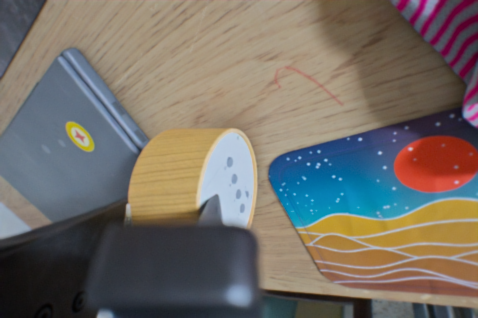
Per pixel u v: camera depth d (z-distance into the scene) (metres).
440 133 0.139
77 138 0.240
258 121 0.181
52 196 0.351
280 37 0.143
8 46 0.235
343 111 0.154
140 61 0.190
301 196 0.205
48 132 0.254
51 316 0.088
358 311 0.464
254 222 0.251
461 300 0.207
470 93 0.110
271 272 0.294
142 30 0.174
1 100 0.301
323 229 0.218
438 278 0.201
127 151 0.221
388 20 0.121
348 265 0.233
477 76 0.106
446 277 0.197
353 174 0.175
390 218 0.185
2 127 0.342
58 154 0.273
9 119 0.321
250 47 0.153
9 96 0.289
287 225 0.235
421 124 0.140
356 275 0.237
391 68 0.132
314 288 0.279
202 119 0.200
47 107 0.229
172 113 0.209
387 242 0.199
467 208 0.158
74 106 0.213
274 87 0.162
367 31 0.126
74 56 0.198
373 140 0.156
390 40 0.125
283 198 0.215
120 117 0.216
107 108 0.211
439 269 0.195
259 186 0.219
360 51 0.133
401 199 0.172
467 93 0.112
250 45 0.152
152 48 0.180
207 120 0.199
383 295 0.241
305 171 0.189
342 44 0.134
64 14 0.192
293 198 0.210
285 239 0.248
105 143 0.227
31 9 0.198
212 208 0.112
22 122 0.263
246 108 0.179
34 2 0.193
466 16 0.101
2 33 0.227
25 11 0.202
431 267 0.197
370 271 0.226
